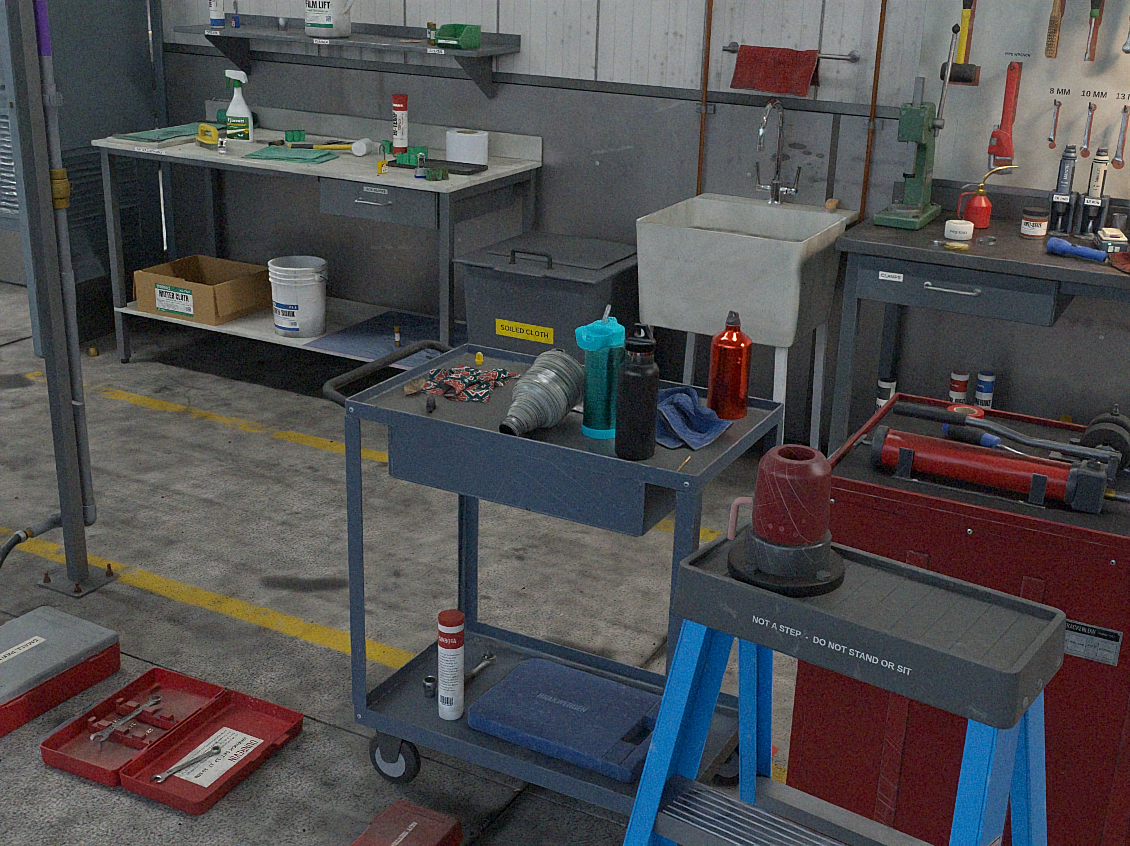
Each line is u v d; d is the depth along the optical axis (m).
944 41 4.337
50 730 3.129
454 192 4.690
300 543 4.086
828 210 4.604
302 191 5.735
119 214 5.439
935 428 2.365
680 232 4.327
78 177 5.665
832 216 4.580
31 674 3.154
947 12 4.308
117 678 3.346
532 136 5.138
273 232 5.871
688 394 2.676
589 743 2.796
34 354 5.660
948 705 1.265
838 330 4.815
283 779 2.979
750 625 1.374
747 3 4.629
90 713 3.127
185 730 3.093
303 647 3.513
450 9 5.162
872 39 4.472
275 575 3.886
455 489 2.623
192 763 3.002
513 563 4.003
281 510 4.305
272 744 3.041
